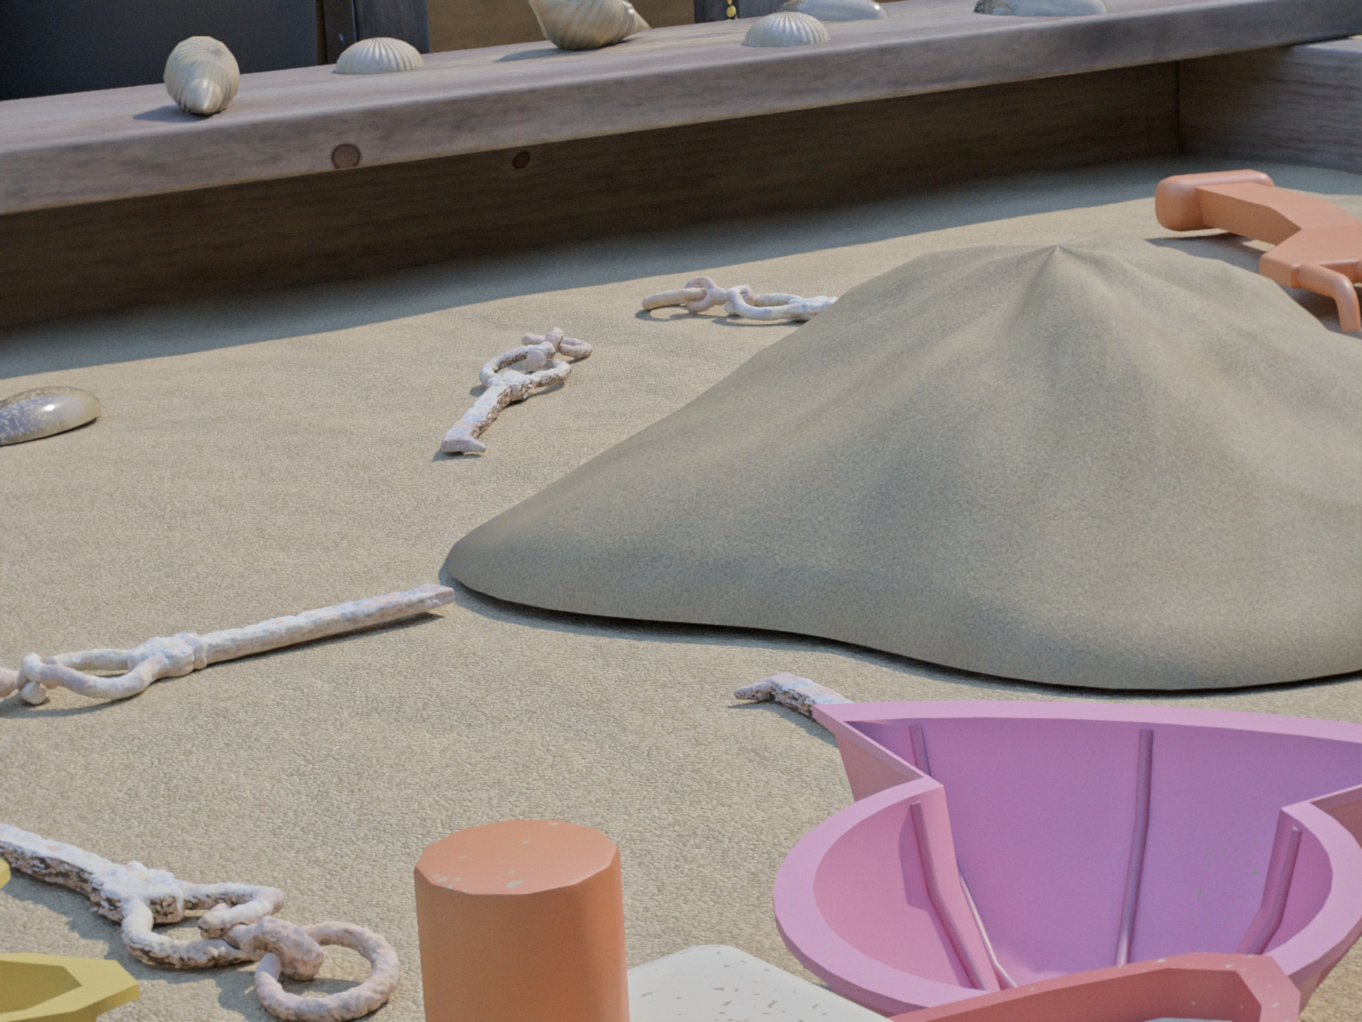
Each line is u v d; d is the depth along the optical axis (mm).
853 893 409
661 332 946
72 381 920
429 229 1094
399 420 845
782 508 637
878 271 1029
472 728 577
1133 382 624
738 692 581
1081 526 602
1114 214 1127
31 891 504
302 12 2683
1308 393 647
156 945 464
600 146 1127
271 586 685
